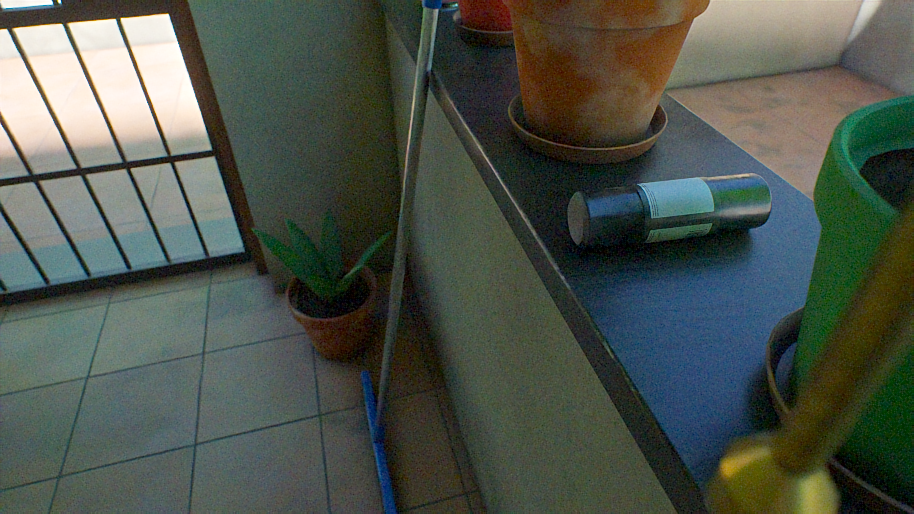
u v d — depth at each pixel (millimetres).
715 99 3096
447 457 1357
